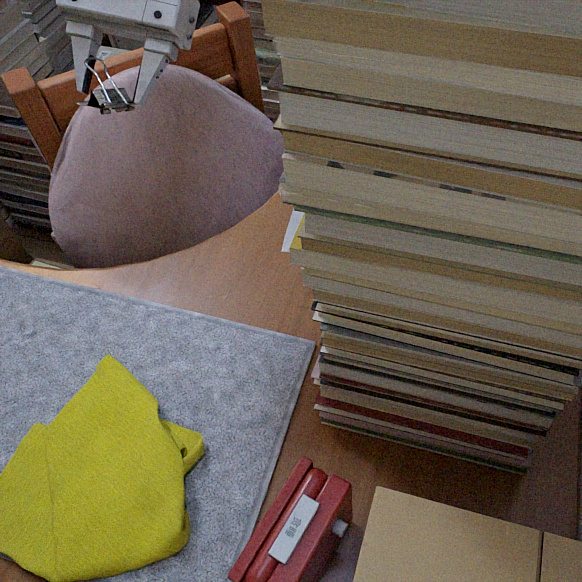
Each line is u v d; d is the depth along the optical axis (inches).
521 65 10.07
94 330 27.29
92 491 22.21
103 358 26.03
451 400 20.91
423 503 17.68
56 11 62.72
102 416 24.37
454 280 15.23
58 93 31.68
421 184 12.46
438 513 17.50
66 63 65.96
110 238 32.99
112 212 32.37
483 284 15.12
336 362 21.14
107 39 68.40
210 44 34.89
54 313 27.84
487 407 20.62
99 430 24.14
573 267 13.89
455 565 16.64
